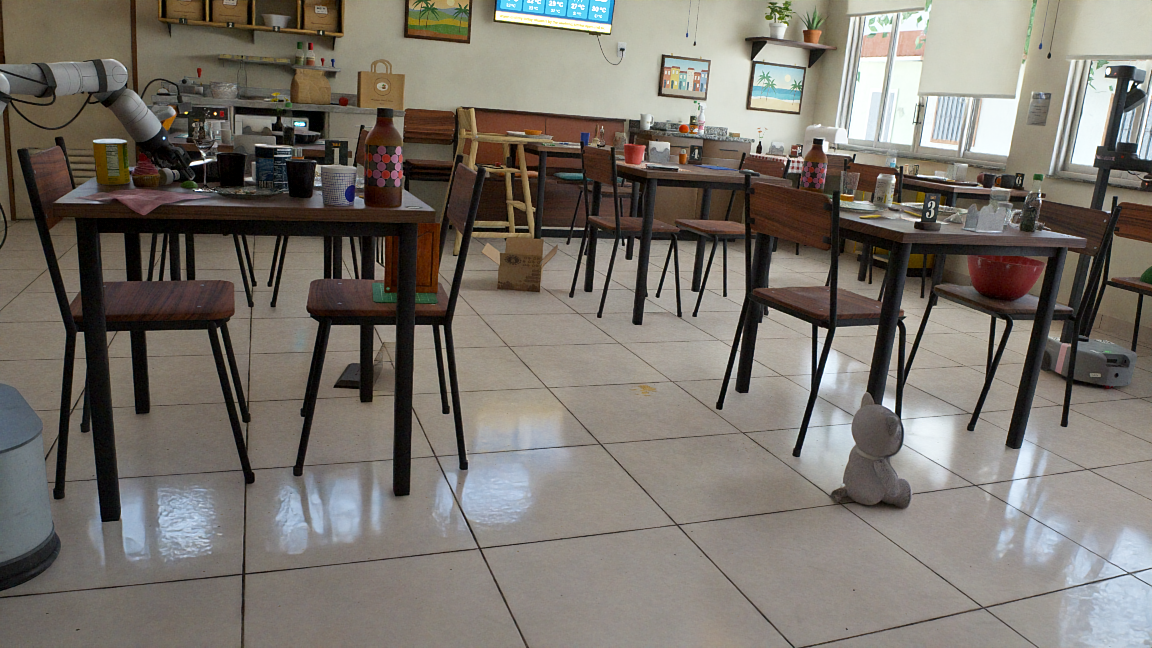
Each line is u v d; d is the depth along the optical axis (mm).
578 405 2860
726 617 1703
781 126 7300
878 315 2607
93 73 1725
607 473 2343
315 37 5759
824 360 2505
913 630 1700
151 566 1699
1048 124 5120
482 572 1797
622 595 1754
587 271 4590
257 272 4444
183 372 2847
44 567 1628
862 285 5527
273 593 1651
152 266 3561
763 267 3004
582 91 6565
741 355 3107
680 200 6640
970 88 5650
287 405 2637
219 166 1965
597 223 4193
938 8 5896
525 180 5448
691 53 6805
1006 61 5355
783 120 7291
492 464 2339
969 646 1656
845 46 6945
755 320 3055
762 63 7041
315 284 2358
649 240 3896
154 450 2233
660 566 1880
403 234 1926
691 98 6895
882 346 2409
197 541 1811
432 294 2344
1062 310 2926
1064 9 4973
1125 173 4688
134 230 1718
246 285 3715
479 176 2078
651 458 2470
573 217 6119
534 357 3358
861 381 3397
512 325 3809
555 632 1610
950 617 1756
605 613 1685
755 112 7169
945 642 1665
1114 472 2629
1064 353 3641
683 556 1931
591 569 1845
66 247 4686
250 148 2359
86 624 1493
